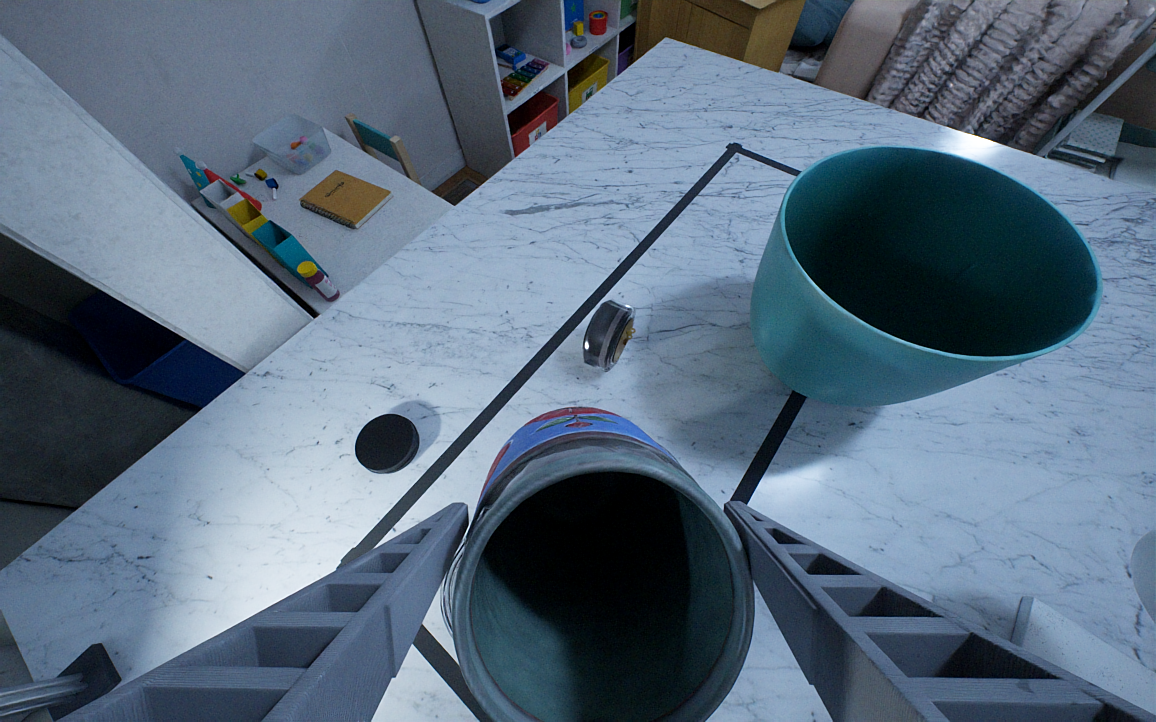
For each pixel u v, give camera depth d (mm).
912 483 533
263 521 547
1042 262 440
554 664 123
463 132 1837
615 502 214
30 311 1032
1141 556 334
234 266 585
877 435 565
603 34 1820
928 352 359
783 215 444
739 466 553
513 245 761
